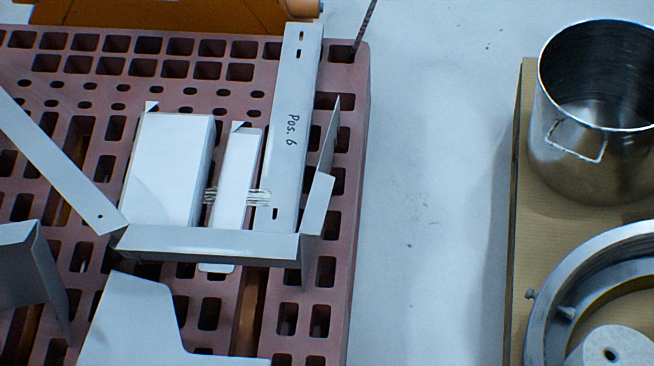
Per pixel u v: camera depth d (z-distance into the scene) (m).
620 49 1.994
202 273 1.895
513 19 2.443
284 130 2.068
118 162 2.039
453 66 2.369
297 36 2.206
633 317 1.835
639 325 1.826
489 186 2.184
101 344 1.701
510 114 2.288
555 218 1.954
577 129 1.836
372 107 2.310
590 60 2.022
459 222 2.137
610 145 1.835
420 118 2.289
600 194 1.932
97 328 1.717
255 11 2.229
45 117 2.125
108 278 1.769
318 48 2.186
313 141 2.112
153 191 1.936
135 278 1.767
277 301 1.859
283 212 1.961
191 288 1.878
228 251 1.728
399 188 2.188
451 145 2.246
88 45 2.256
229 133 2.068
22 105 2.125
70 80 2.159
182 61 2.184
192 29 2.286
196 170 1.960
